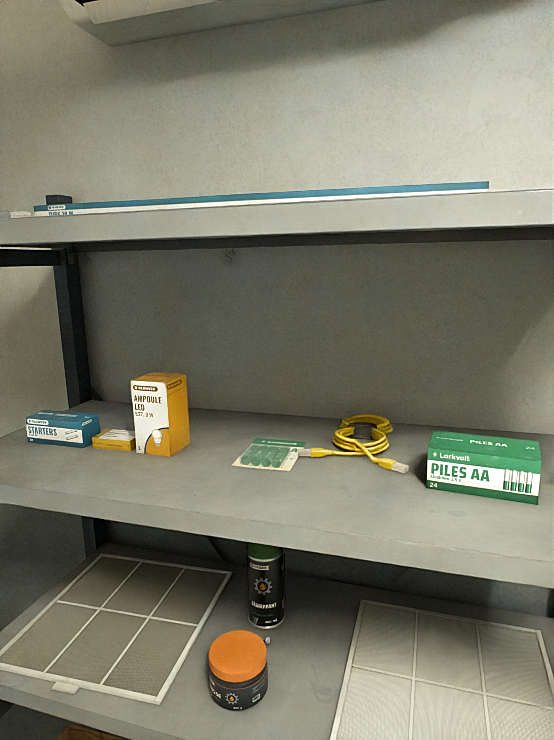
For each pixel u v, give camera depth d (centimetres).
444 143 79.1
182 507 59.5
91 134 96.8
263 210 48.6
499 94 75.5
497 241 79.8
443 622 86.9
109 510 62.3
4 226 58.1
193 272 96.5
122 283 101.7
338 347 91.2
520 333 81.6
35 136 100.6
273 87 85.0
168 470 70.2
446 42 76.2
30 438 82.2
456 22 75.2
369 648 81.4
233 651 73.2
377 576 98.4
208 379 100.4
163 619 88.8
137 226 53.0
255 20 83.1
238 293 94.7
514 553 48.9
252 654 72.6
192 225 51.1
